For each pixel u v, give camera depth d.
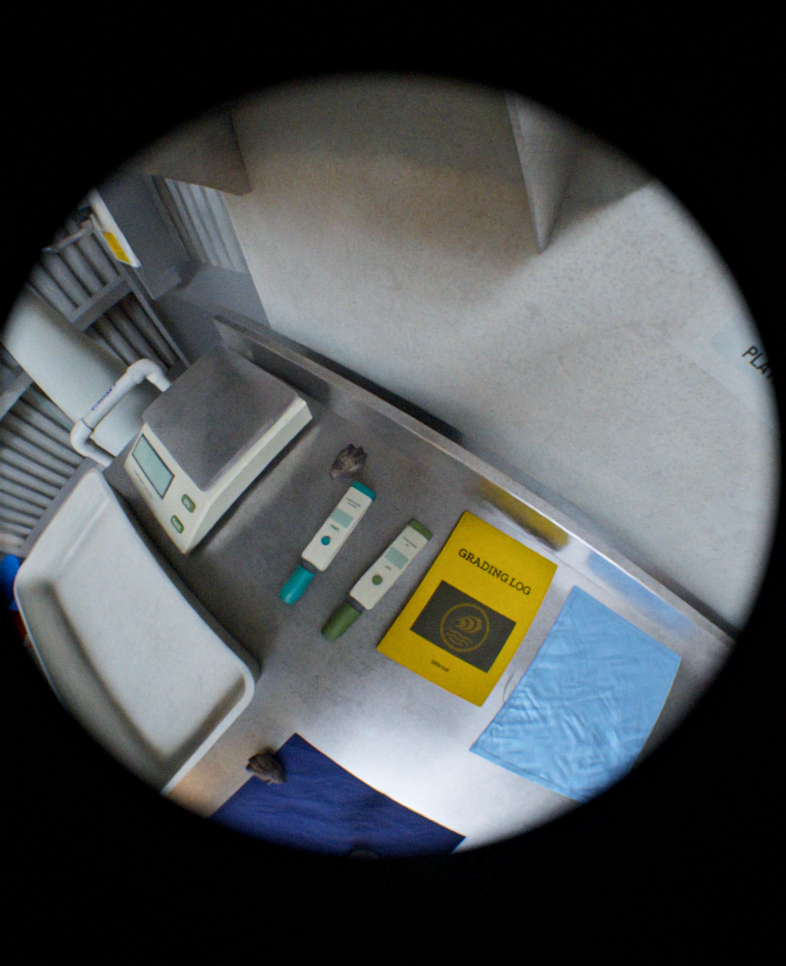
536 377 0.292
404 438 0.377
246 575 0.355
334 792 0.227
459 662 0.292
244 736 0.259
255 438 0.363
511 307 0.246
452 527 0.378
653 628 0.291
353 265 0.322
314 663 0.307
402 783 0.234
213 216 0.593
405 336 0.377
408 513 0.388
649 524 0.314
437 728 0.267
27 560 0.282
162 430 0.371
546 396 0.302
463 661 0.292
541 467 0.401
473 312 0.280
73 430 0.573
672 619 0.252
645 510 0.304
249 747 0.252
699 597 0.316
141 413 0.927
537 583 0.327
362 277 0.331
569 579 0.337
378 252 0.284
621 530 0.366
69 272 0.736
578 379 0.255
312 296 0.421
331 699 0.287
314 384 0.422
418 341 0.369
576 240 0.158
